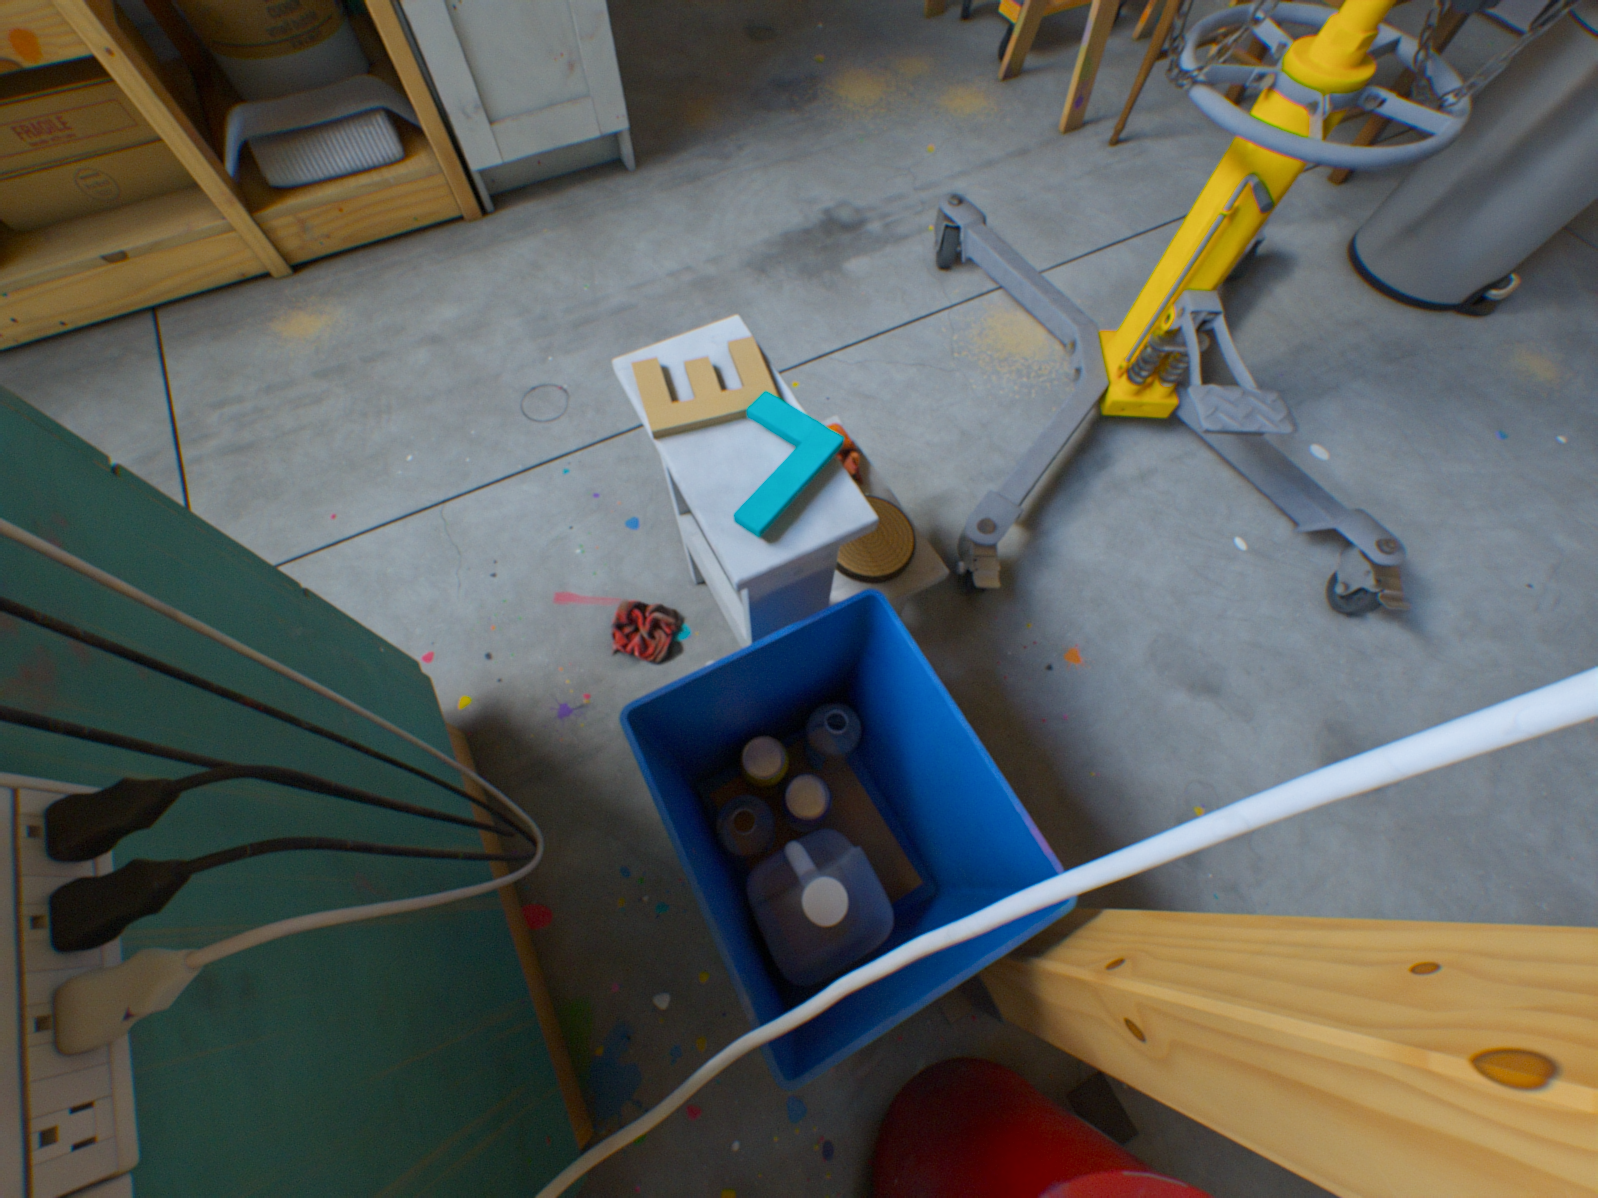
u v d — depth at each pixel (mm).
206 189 1131
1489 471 1143
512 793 881
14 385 1168
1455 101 681
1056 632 997
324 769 527
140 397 1161
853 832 860
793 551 539
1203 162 1511
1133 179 1479
